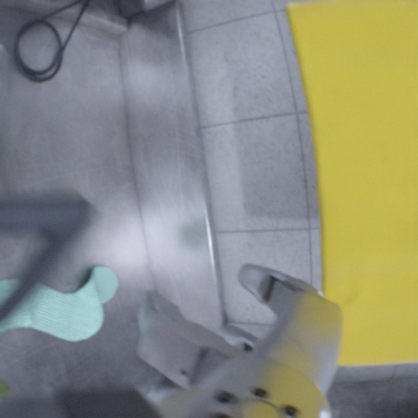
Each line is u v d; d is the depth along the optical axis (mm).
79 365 438
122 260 571
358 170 213
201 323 627
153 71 551
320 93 211
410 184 192
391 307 214
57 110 436
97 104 521
